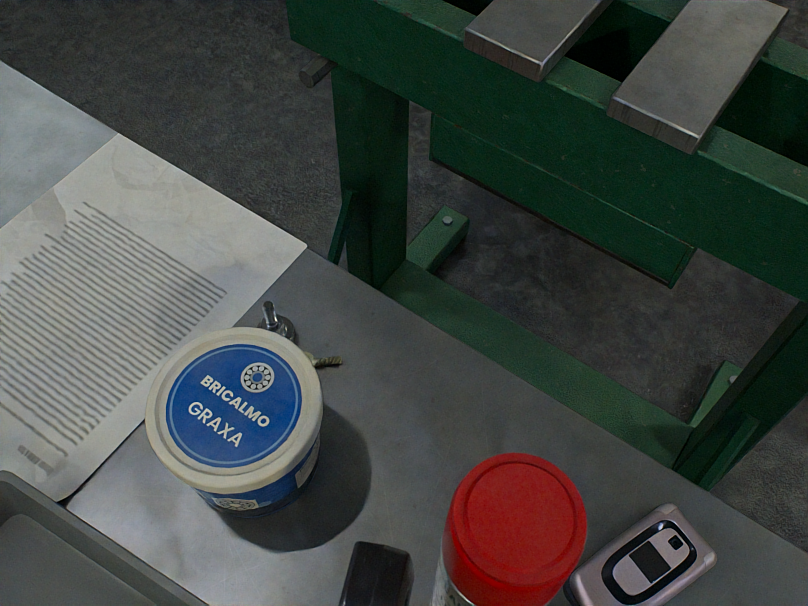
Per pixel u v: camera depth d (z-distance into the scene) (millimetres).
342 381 572
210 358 484
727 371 1513
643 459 542
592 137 789
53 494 520
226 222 648
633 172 789
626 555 484
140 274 620
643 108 717
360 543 332
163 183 670
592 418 1328
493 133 873
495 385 571
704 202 761
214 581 496
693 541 489
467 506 312
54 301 605
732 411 1048
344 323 598
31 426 549
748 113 845
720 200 748
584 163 821
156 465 536
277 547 508
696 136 700
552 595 330
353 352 585
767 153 722
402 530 514
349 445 545
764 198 715
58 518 485
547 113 802
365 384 571
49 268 622
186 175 675
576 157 822
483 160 917
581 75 775
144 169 678
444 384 571
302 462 478
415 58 863
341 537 512
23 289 611
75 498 524
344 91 1062
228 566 501
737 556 507
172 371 479
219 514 519
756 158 719
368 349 586
